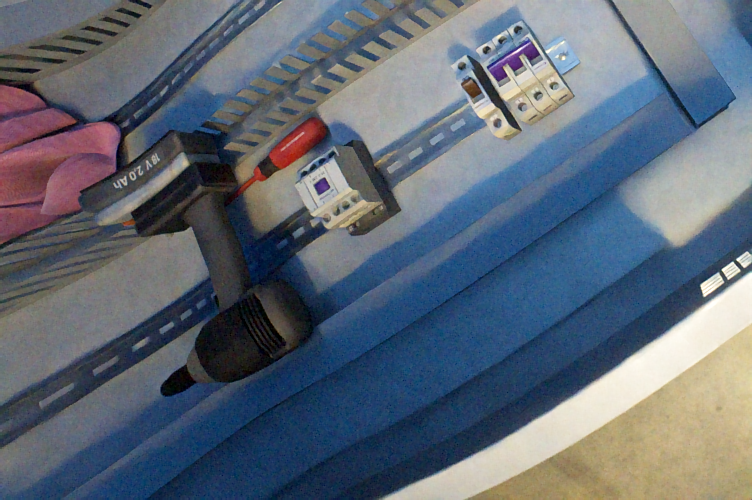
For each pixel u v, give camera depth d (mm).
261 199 633
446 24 670
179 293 610
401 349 605
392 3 675
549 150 643
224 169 564
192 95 656
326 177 552
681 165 639
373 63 650
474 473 343
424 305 557
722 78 596
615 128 587
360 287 617
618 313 633
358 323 553
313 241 625
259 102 643
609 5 673
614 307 635
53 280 588
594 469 1026
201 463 577
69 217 628
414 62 662
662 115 589
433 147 643
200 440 527
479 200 634
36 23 612
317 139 628
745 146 643
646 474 1024
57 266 566
